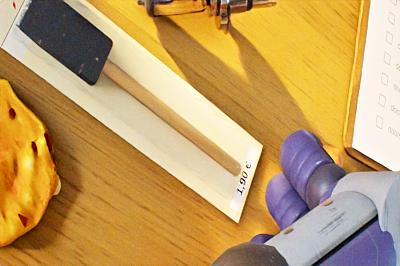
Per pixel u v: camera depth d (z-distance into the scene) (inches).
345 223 3.73
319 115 14.31
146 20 12.19
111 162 11.44
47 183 10.38
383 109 15.27
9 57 10.66
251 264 3.42
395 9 16.01
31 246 10.47
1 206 9.87
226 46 13.14
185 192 12.19
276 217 6.99
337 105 14.66
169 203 11.97
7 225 9.82
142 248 11.56
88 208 11.10
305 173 6.06
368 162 14.82
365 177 4.22
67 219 10.87
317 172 5.94
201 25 12.86
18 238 10.37
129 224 11.48
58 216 10.79
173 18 12.52
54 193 10.57
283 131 13.68
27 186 10.21
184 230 12.07
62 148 10.97
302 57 14.25
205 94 12.71
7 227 9.81
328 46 14.74
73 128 11.13
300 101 14.05
